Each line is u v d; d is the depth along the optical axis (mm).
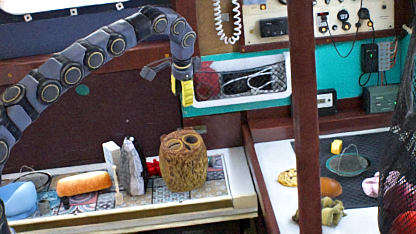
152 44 1772
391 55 1821
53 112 1815
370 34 1771
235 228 1844
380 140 1753
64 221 1594
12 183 1706
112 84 1794
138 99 1816
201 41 1777
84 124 1836
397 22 1767
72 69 1216
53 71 1206
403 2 1745
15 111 1172
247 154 1763
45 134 1840
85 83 1787
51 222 1593
